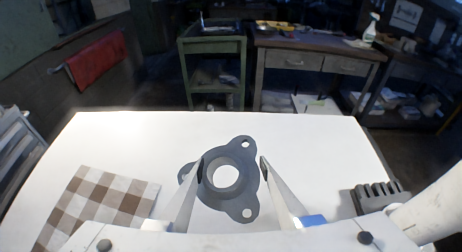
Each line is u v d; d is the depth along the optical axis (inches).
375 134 61.41
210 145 19.77
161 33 119.36
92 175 16.46
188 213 4.31
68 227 11.97
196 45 42.82
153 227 2.84
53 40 35.66
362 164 16.94
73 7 129.77
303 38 42.34
